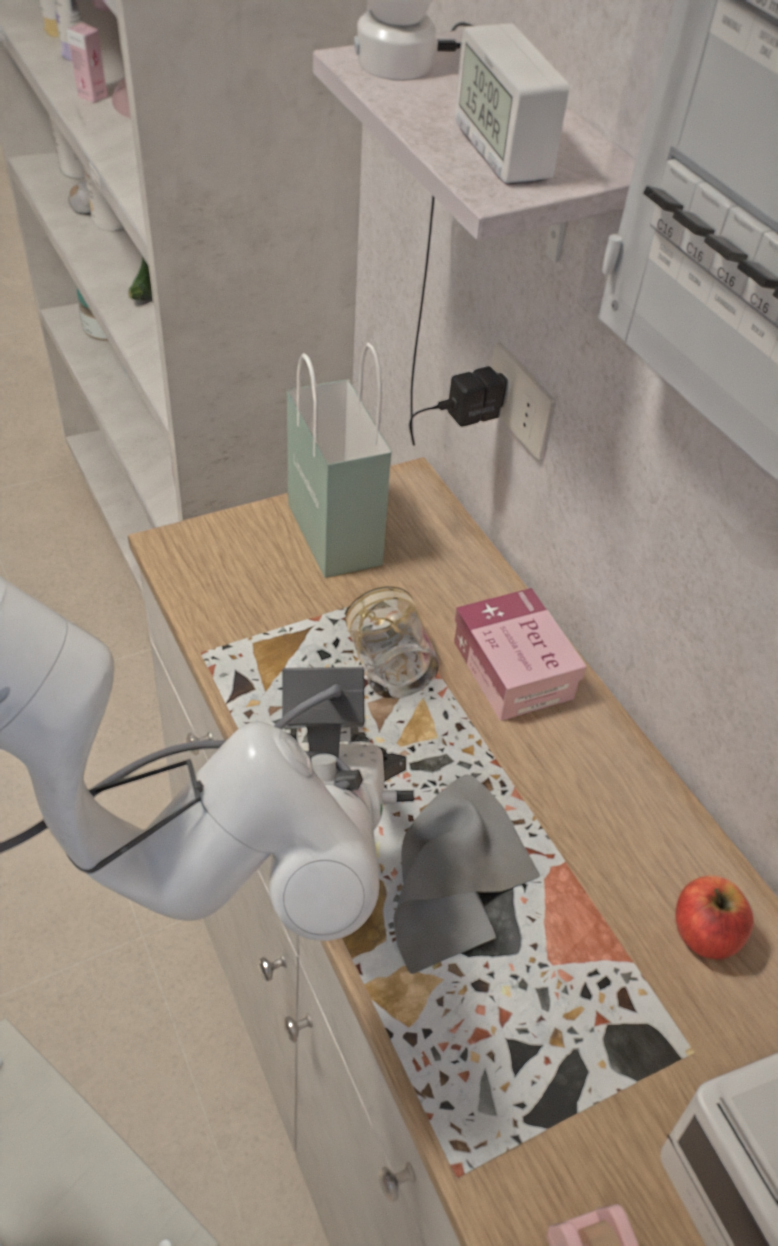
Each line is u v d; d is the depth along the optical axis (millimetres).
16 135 2099
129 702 2189
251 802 721
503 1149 897
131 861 731
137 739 2129
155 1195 1598
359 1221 1272
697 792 1155
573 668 1168
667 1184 891
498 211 895
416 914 1014
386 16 1017
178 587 1292
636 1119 921
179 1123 1672
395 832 1083
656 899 1054
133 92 1259
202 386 1554
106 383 2183
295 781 730
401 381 1512
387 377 1550
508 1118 912
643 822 1111
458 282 1296
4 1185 1599
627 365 1052
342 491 1228
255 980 1489
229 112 1319
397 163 1350
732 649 1033
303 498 1322
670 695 1146
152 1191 1601
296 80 1330
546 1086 931
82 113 1628
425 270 1282
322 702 878
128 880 721
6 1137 1639
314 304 1546
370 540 1300
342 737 1157
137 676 2234
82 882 1921
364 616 1183
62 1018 1766
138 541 1340
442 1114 911
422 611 1290
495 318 1243
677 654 1113
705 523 1015
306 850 738
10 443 2698
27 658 635
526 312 1183
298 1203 1611
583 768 1151
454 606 1299
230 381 1569
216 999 1796
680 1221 875
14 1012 1769
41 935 1854
